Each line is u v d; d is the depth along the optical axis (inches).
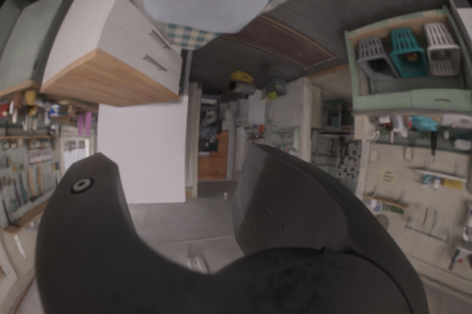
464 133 13.76
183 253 59.77
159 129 55.47
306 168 2.54
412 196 38.18
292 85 102.87
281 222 2.83
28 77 11.81
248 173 3.84
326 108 158.91
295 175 2.50
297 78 96.62
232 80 96.27
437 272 19.00
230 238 75.09
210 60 81.30
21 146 20.66
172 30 14.53
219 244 69.32
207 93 147.34
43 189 35.44
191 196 128.98
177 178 60.66
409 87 35.67
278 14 40.84
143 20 20.49
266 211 3.18
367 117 41.62
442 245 21.09
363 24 32.05
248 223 3.75
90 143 87.35
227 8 11.39
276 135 123.81
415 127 30.34
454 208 19.46
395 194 45.64
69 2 12.25
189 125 120.55
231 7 11.23
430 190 30.76
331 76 82.62
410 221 37.46
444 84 19.94
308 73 85.99
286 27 47.47
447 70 15.49
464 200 15.46
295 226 2.48
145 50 24.44
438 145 27.48
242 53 72.65
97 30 12.88
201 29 14.88
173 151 58.69
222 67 90.68
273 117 126.33
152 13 10.72
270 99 121.73
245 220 3.83
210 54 74.33
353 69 41.40
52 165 42.97
